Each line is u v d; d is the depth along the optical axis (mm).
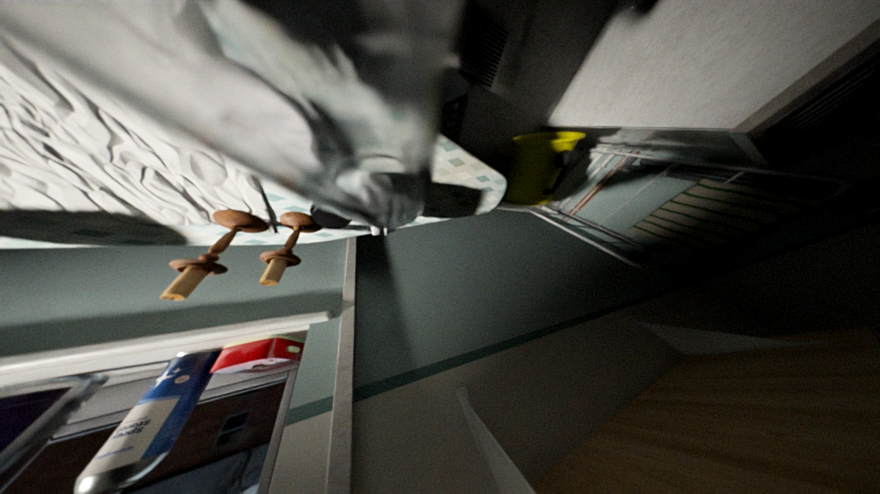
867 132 552
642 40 598
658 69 575
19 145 161
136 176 199
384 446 220
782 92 404
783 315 708
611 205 1168
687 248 852
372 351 309
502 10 617
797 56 394
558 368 356
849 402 185
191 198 231
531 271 657
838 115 506
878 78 422
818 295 646
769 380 259
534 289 565
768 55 421
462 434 244
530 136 964
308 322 318
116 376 282
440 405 266
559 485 204
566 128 903
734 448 178
